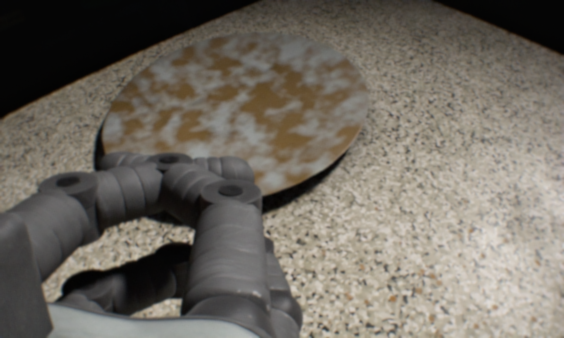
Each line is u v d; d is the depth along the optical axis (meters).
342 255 0.233
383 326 0.202
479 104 0.314
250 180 0.143
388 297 0.213
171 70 0.365
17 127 0.345
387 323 0.203
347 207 0.256
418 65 0.357
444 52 0.369
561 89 0.321
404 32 0.398
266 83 0.343
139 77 0.356
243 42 0.385
